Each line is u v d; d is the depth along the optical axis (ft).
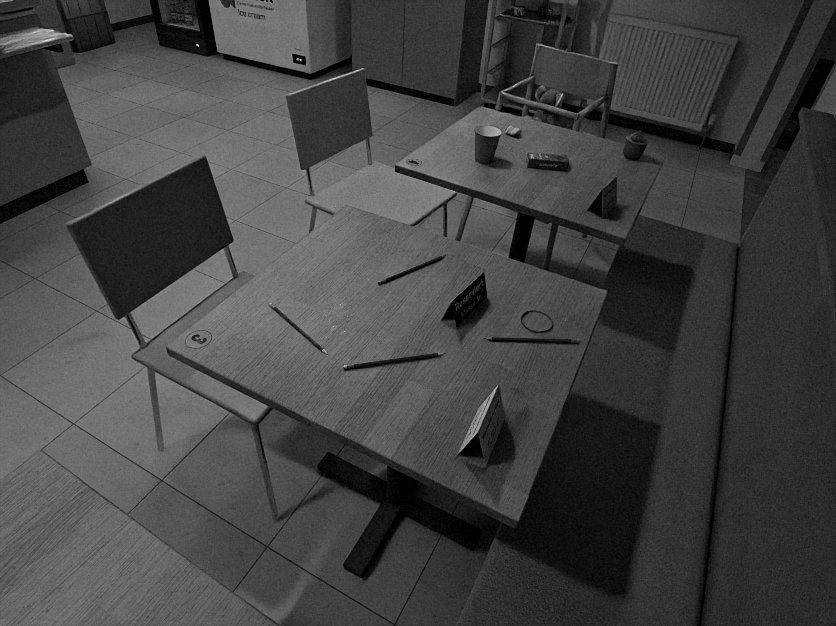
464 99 13.187
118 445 5.298
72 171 8.739
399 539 4.753
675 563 3.202
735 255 5.862
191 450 5.311
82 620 1.977
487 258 3.936
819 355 2.836
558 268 8.038
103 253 3.802
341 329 3.276
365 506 4.974
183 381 4.083
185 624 1.995
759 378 3.663
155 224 4.132
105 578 2.099
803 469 2.518
